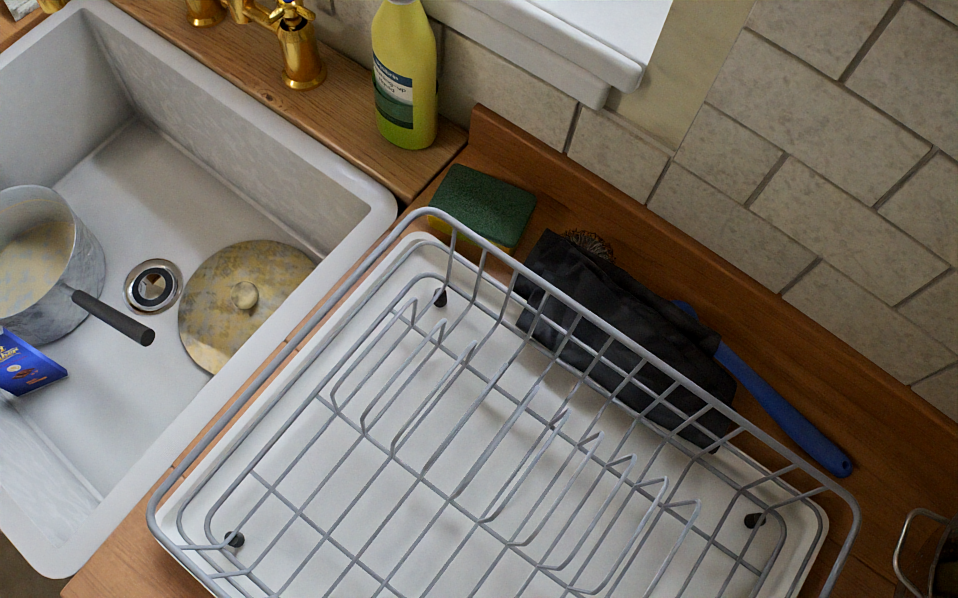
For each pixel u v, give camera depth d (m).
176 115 0.874
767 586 0.520
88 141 0.940
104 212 0.916
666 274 0.650
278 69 0.739
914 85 0.348
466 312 0.591
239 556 0.510
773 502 0.552
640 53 0.495
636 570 0.523
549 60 0.532
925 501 0.560
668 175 0.554
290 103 0.718
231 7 0.688
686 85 0.481
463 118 0.707
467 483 0.454
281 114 0.721
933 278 0.440
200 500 0.526
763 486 0.553
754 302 0.591
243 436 0.480
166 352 0.832
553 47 0.520
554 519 0.539
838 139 0.413
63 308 0.789
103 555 0.503
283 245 0.896
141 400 0.802
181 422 0.569
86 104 0.896
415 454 0.556
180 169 0.955
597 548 0.509
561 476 0.555
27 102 0.804
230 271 0.861
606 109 0.552
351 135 0.702
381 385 0.581
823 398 0.602
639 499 0.550
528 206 0.637
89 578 0.494
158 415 0.795
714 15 0.419
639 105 0.529
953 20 0.304
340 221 0.769
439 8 0.566
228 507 0.526
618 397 0.565
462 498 0.543
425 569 0.516
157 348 0.833
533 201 0.640
